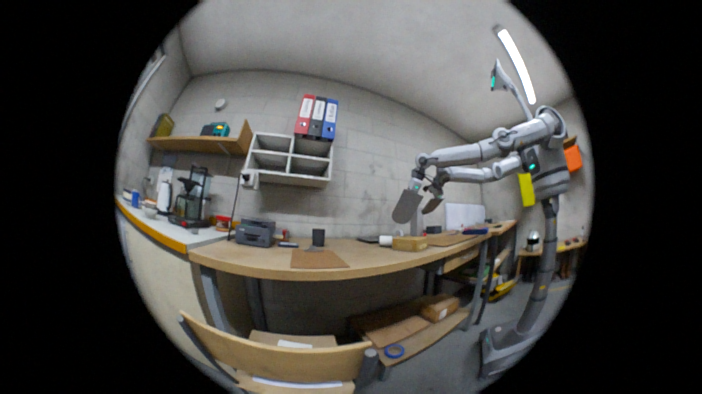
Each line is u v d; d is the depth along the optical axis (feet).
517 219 4.099
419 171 1.879
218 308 0.675
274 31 2.070
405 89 4.443
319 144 2.857
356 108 4.289
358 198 3.688
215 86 2.608
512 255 3.824
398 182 4.265
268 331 2.036
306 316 2.545
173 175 1.836
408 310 3.010
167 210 1.251
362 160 3.957
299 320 2.449
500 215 5.274
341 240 3.023
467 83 3.411
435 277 4.157
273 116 3.265
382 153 4.264
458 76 3.275
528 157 1.368
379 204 3.875
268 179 2.705
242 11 0.958
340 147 3.794
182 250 0.668
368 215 3.693
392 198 4.069
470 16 1.011
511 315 1.280
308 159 2.674
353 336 2.621
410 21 1.918
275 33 2.147
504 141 1.111
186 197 1.351
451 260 1.823
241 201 2.640
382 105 4.765
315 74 3.925
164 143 1.395
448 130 6.302
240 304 1.695
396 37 2.512
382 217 3.830
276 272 0.963
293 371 0.350
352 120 4.126
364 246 2.380
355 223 3.524
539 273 0.714
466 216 5.225
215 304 0.668
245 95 3.023
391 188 4.124
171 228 0.859
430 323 2.206
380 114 4.612
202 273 0.714
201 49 1.316
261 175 2.429
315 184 3.022
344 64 3.587
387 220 3.868
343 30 2.408
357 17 2.003
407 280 3.725
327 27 2.282
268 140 2.602
